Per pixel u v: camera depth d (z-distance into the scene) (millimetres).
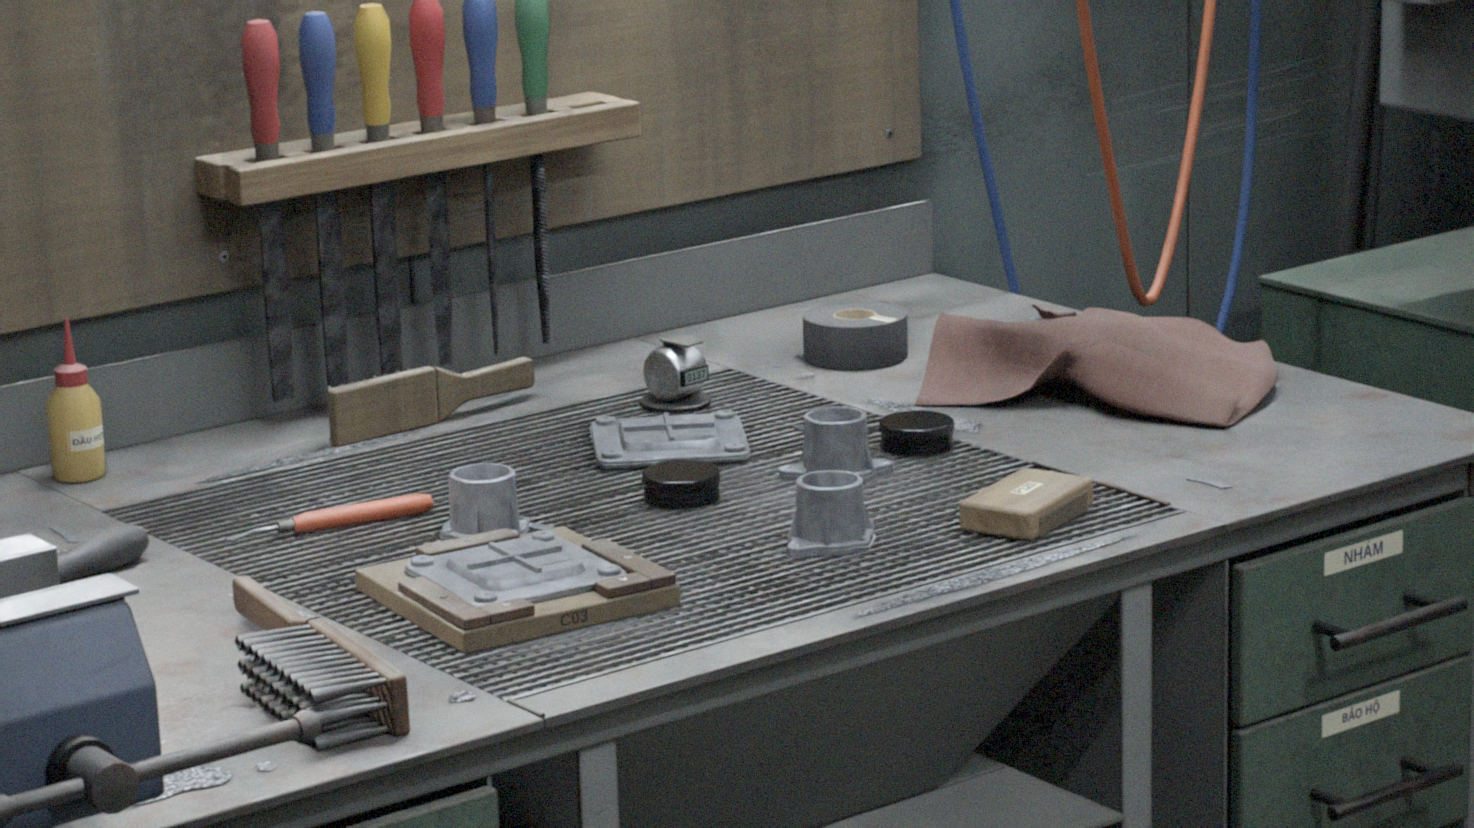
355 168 2913
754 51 3227
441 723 2283
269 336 2921
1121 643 2635
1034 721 2892
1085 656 2826
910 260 3383
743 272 3264
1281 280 3548
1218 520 2640
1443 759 2855
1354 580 2748
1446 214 3856
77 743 2007
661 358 2966
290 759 2230
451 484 2630
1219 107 3618
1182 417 2875
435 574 2504
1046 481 2665
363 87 2933
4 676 1999
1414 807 2845
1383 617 2777
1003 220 3293
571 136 3036
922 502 2711
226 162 2879
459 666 2394
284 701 2280
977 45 3407
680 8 3168
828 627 2437
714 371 3085
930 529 2642
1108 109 3526
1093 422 2897
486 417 2966
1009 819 2665
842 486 2586
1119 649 2638
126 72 2852
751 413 2955
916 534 2634
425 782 2271
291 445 2904
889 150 3346
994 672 2652
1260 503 2675
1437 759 2851
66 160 2835
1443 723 2846
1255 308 3707
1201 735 2735
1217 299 3671
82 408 2803
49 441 2823
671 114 3185
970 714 2676
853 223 3332
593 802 2363
